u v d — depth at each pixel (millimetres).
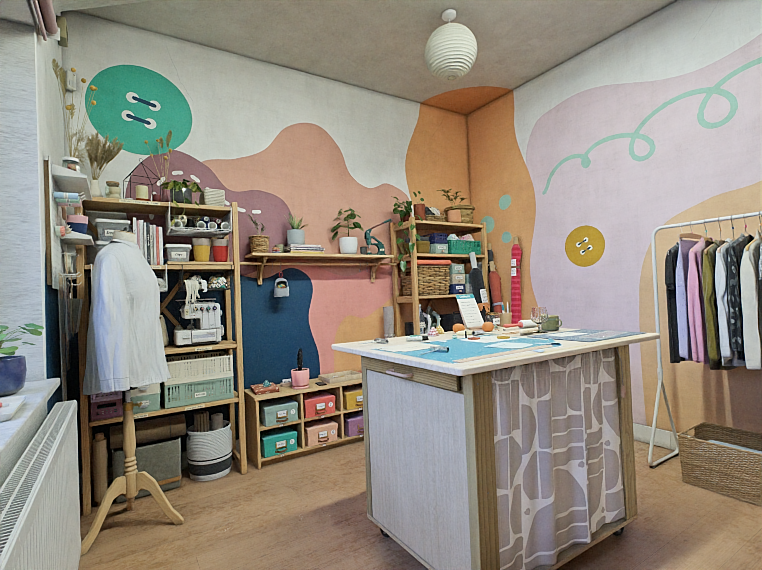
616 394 1831
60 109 2413
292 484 2531
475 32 2987
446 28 2628
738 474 2139
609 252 3157
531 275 3759
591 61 3237
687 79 2700
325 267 3463
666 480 2385
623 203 3060
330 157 3525
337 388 3160
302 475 2654
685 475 2344
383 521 1853
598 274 3234
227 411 3007
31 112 1677
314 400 3013
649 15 2878
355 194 3642
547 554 1537
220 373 2674
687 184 2715
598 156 3209
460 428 1414
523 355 1418
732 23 2497
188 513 2235
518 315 3764
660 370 2642
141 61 2793
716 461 2218
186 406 2545
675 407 2808
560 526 1615
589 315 3305
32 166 1673
